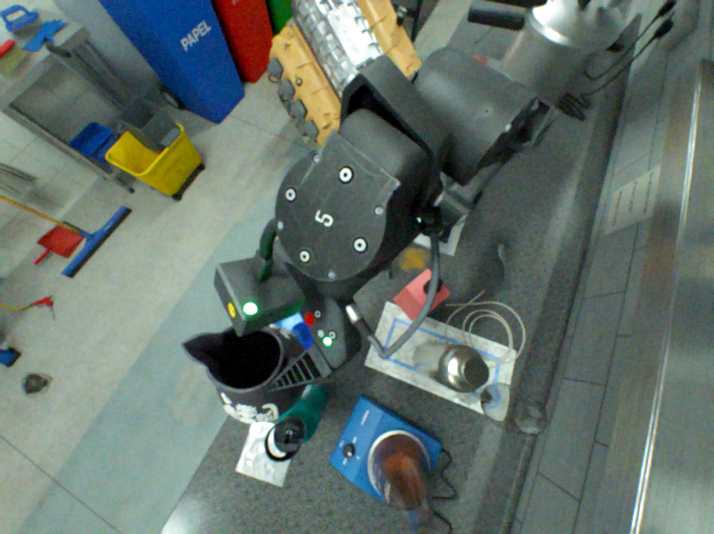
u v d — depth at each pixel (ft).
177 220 5.770
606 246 1.929
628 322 1.488
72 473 4.331
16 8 3.737
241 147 6.363
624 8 3.520
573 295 1.992
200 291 5.284
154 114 5.174
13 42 3.621
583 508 1.250
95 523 4.122
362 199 0.325
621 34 2.062
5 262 5.250
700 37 1.949
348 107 0.381
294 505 1.814
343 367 2.089
